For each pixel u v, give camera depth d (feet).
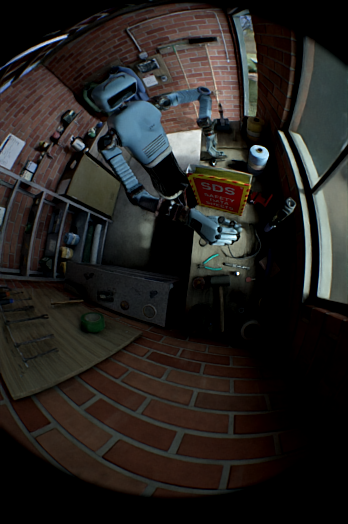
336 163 0.659
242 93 3.395
